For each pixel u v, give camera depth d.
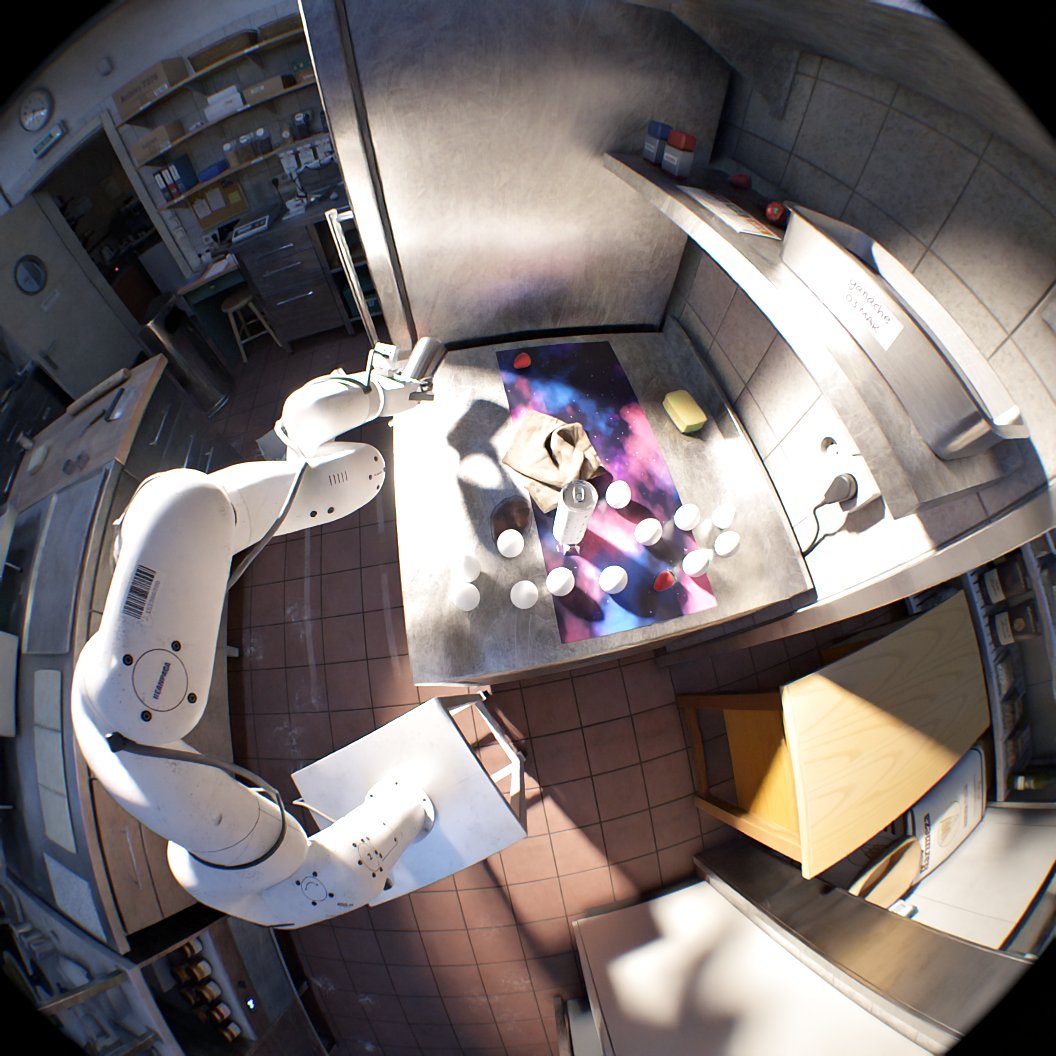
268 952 0.724
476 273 0.687
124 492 0.849
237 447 1.880
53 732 0.450
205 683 0.187
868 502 0.414
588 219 0.595
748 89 0.287
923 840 0.599
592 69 0.306
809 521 0.567
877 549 0.416
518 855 1.140
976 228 0.118
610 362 0.828
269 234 1.353
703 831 1.138
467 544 0.659
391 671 1.423
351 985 0.830
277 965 0.713
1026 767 0.522
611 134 0.423
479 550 0.655
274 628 1.482
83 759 0.469
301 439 0.418
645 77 0.312
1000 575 0.772
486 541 0.661
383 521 1.675
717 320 0.691
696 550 0.648
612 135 0.425
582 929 0.891
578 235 0.629
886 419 0.200
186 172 1.019
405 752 0.578
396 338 0.803
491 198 0.533
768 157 0.354
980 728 0.549
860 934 0.329
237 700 1.349
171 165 0.897
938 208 0.151
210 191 1.272
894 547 0.383
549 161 0.473
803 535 0.588
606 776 1.258
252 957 0.641
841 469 0.436
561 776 1.264
